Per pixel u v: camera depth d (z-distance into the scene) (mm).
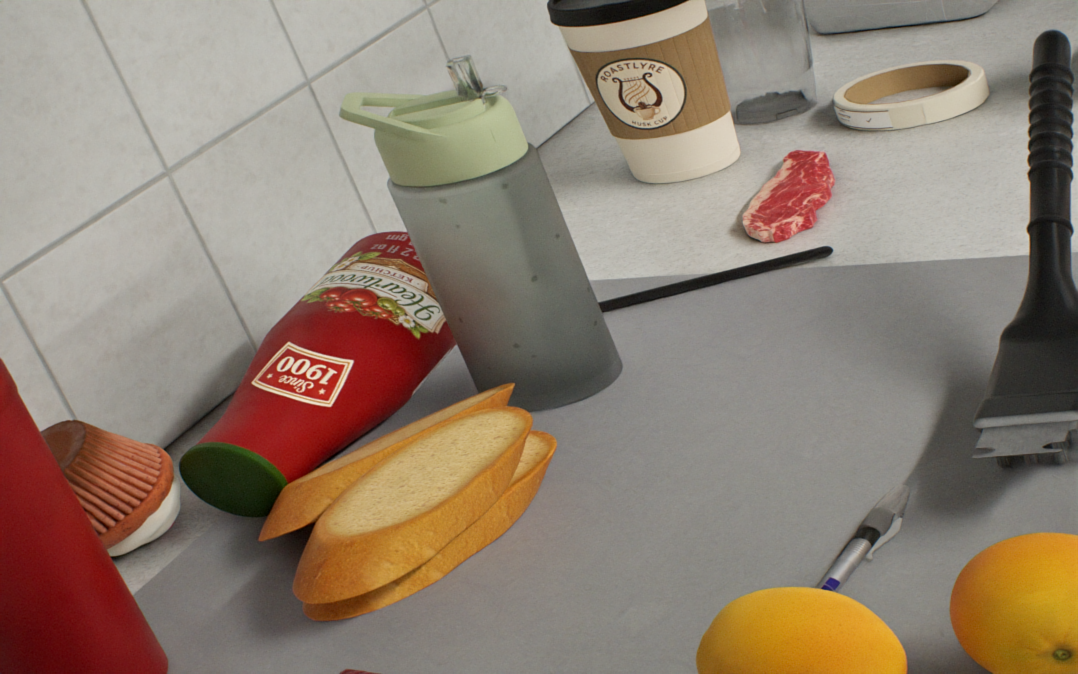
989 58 1519
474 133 1072
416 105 1102
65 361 1156
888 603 889
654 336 1203
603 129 1578
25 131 1141
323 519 1001
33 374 1136
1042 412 940
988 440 934
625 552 982
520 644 929
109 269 1189
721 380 1128
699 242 1322
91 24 1187
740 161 1442
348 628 977
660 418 1103
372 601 987
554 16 1390
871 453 1014
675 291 1248
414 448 1049
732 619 794
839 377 1098
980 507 944
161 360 1220
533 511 1041
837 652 776
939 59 1544
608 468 1065
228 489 1095
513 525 1032
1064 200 1055
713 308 1220
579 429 1114
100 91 1190
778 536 962
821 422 1056
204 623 1014
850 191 1341
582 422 1121
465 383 1204
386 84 1417
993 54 1525
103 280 1184
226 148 1278
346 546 975
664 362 1167
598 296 1277
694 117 1407
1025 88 1442
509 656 922
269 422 1096
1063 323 1013
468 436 1045
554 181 1495
